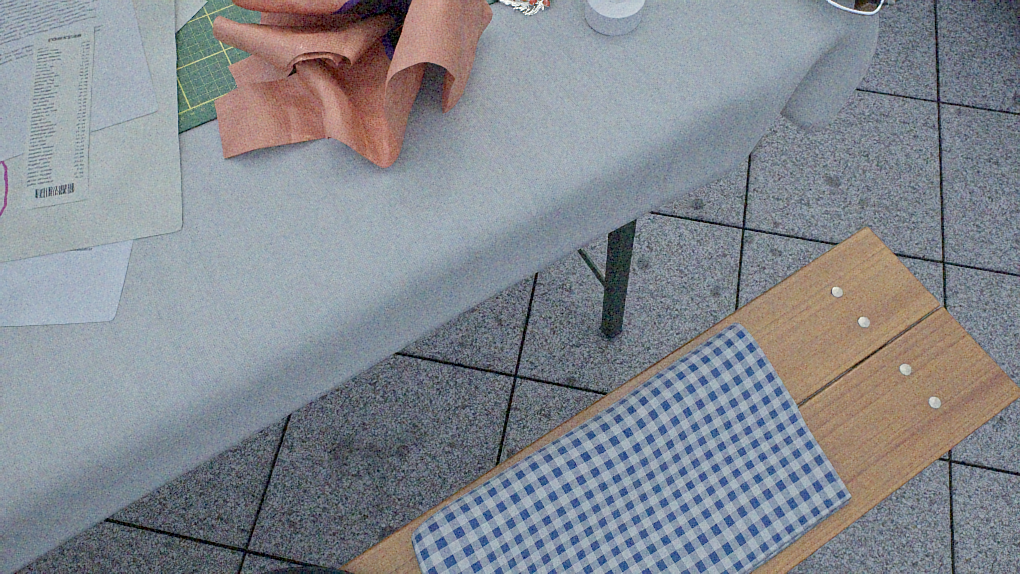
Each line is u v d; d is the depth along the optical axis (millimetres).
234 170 636
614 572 765
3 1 711
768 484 798
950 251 1442
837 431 835
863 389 853
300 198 622
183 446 609
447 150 637
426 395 1342
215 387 562
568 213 652
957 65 1620
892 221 1470
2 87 670
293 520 1258
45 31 694
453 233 604
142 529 1266
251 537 1258
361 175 629
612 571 765
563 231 691
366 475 1287
